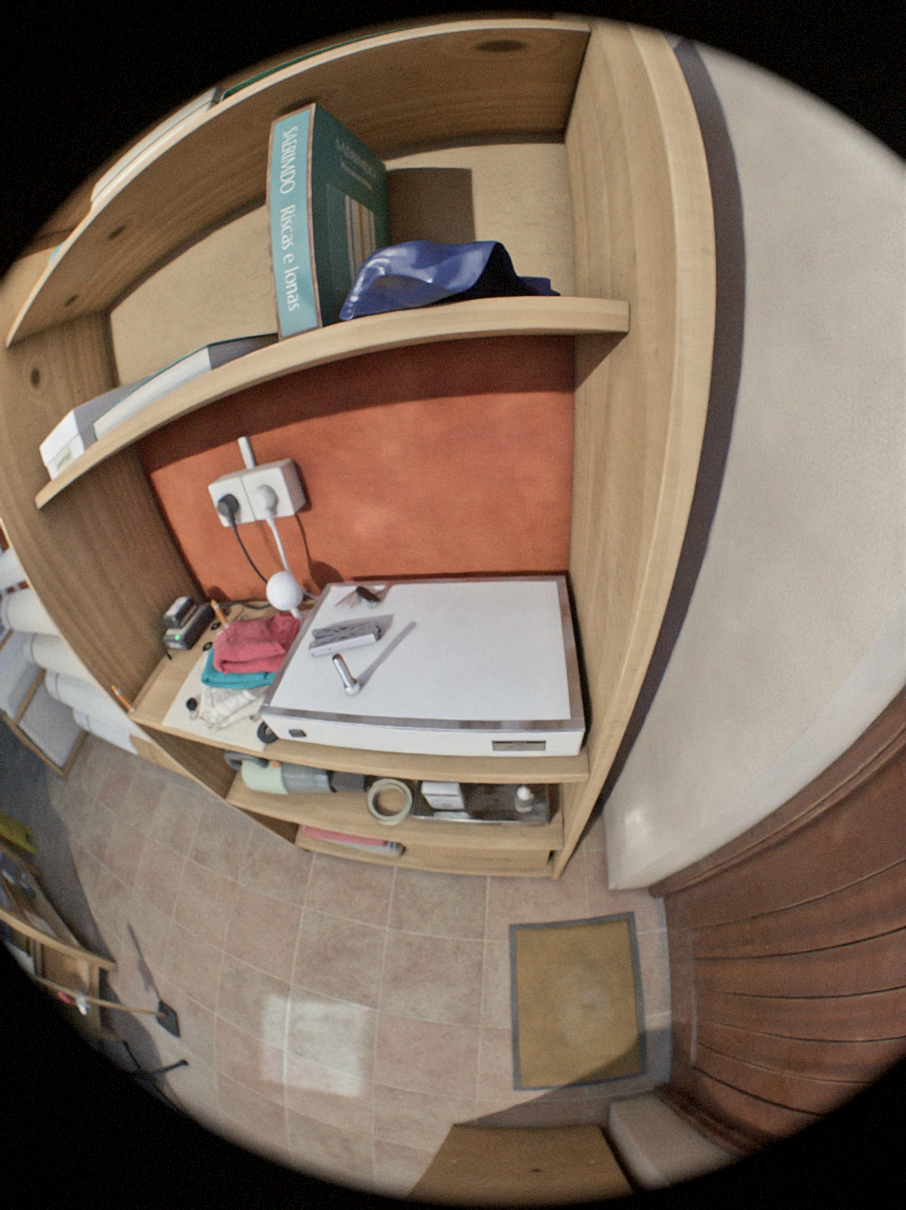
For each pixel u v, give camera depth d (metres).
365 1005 0.606
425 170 0.219
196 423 0.443
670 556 0.205
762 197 0.130
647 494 0.201
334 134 0.094
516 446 0.499
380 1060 0.446
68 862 0.576
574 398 0.448
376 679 0.439
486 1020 0.597
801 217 0.107
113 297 0.207
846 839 0.277
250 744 0.431
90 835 0.768
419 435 0.489
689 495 0.179
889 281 0.071
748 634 0.365
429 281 0.163
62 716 1.048
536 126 0.158
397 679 0.439
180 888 0.772
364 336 0.191
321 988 0.627
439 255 0.162
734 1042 0.254
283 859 0.972
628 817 0.813
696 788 0.468
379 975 0.698
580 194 0.205
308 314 0.199
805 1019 0.154
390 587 0.580
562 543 0.602
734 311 0.278
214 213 0.178
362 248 0.229
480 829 0.686
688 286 0.109
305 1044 0.434
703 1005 0.431
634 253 0.142
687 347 0.129
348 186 0.160
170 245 0.188
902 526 0.143
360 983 0.667
